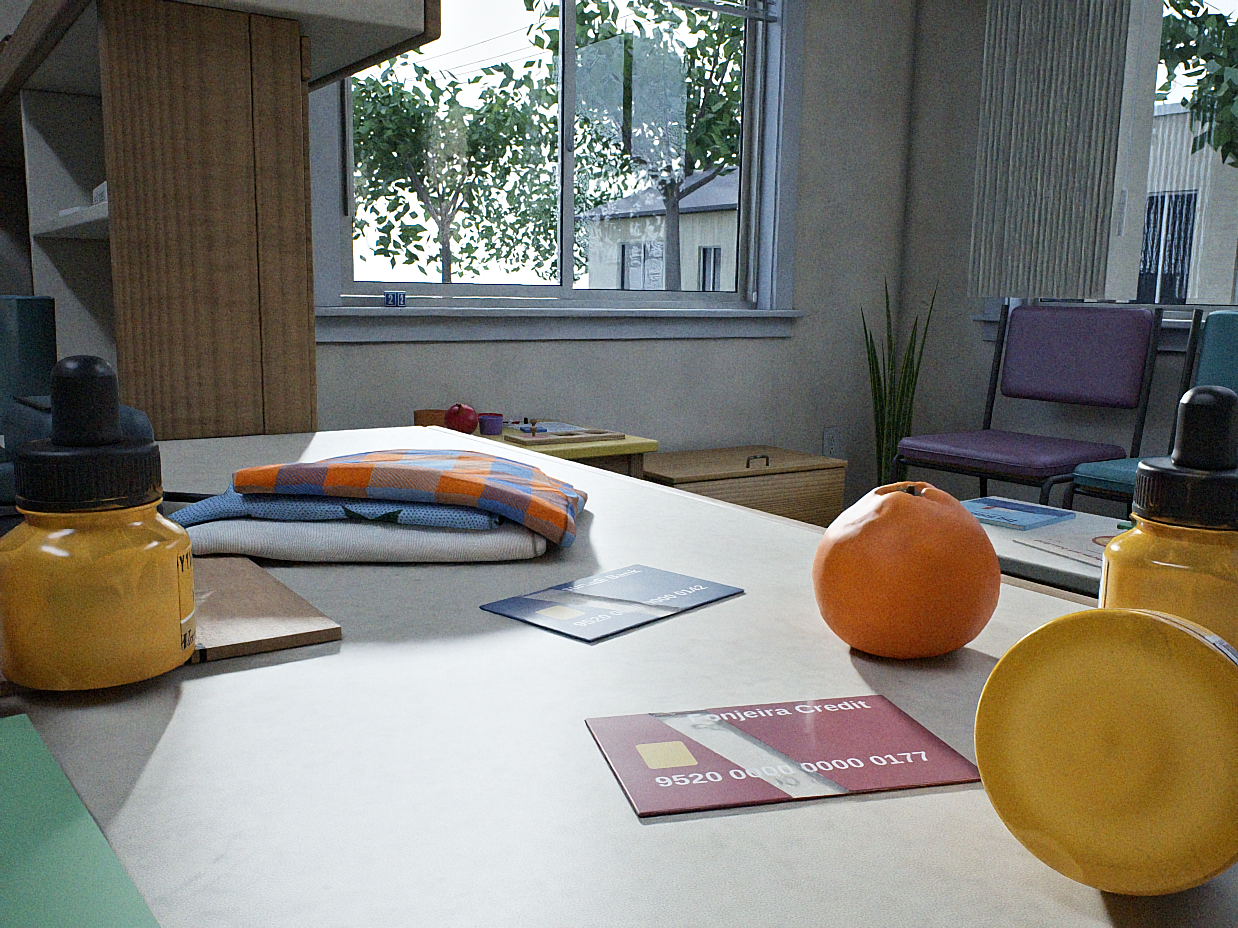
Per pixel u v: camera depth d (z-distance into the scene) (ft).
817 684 1.035
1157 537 1.060
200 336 2.556
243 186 2.562
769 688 1.022
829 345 11.899
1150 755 0.627
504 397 9.728
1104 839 0.634
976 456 9.286
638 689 1.013
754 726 0.922
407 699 0.978
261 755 0.857
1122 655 0.640
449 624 1.198
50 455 0.926
